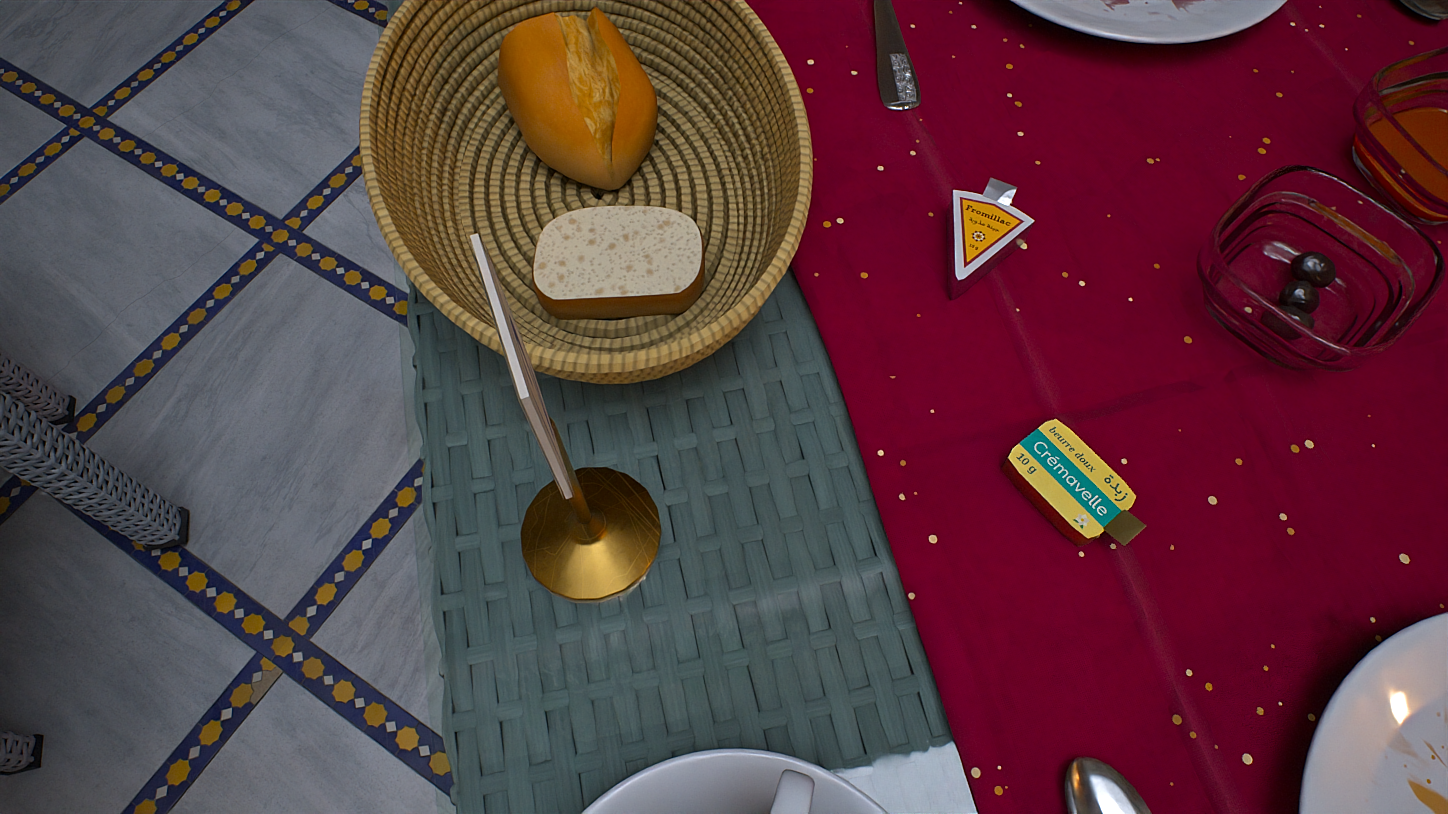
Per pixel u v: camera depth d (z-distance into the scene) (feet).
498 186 1.411
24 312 4.299
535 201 1.400
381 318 4.276
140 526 3.518
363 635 3.596
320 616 3.631
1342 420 1.250
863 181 1.444
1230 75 1.553
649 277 1.268
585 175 1.363
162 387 4.110
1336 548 1.166
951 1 1.637
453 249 1.320
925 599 1.137
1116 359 1.295
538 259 1.282
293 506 3.846
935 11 1.625
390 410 4.054
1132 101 1.524
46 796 3.324
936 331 1.317
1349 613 1.127
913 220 1.409
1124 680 1.092
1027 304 1.338
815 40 1.591
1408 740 1.025
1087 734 1.063
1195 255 1.379
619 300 1.259
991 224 1.335
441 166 1.391
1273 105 1.521
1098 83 1.543
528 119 1.340
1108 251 1.382
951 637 1.115
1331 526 1.180
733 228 1.369
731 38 1.388
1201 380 1.279
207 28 5.186
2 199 4.616
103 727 3.435
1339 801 0.980
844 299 1.341
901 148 1.476
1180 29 1.524
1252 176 1.450
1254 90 1.537
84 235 4.508
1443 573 1.150
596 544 1.134
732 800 0.996
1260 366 1.290
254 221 4.543
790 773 0.833
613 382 1.141
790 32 1.600
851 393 1.270
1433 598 1.135
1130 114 1.511
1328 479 1.210
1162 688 1.087
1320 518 1.185
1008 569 1.155
